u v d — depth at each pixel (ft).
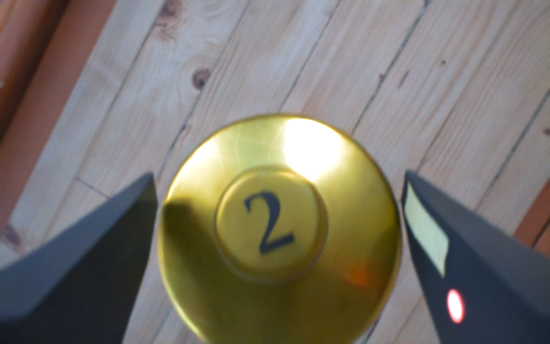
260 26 0.946
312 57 0.947
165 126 0.976
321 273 0.387
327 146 0.420
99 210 0.346
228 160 0.421
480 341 0.294
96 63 0.970
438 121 0.946
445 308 0.337
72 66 0.977
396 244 0.402
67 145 0.990
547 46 0.922
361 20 0.935
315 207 0.334
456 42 0.930
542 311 0.237
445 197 0.357
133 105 0.975
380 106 0.949
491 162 0.949
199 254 0.403
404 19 0.931
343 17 0.936
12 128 0.996
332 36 0.941
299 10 0.939
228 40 0.952
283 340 0.388
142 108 0.974
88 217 0.336
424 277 0.368
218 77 0.960
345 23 0.937
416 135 0.951
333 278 0.388
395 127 0.952
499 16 0.921
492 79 0.933
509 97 0.935
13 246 1.018
